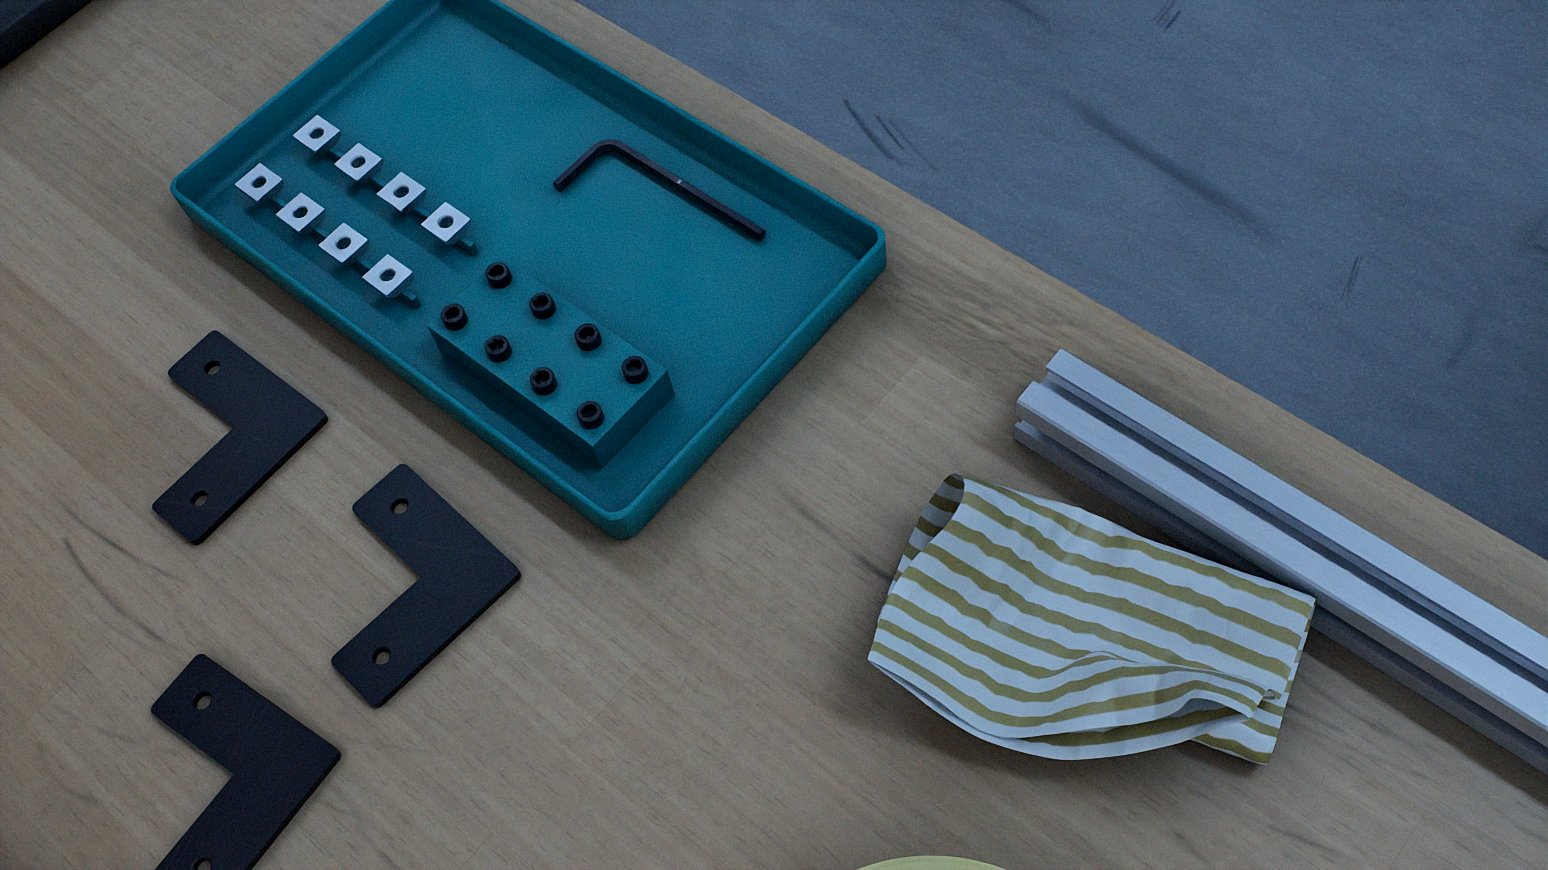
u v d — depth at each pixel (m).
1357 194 1.680
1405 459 1.513
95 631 0.581
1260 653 0.519
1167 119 1.758
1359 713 0.522
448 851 0.526
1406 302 1.604
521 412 0.610
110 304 0.661
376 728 0.551
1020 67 1.818
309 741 0.547
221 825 0.534
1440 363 1.564
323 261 0.659
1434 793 0.506
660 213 0.655
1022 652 0.534
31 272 0.674
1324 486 0.566
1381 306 1.605
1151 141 1.743
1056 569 0.549
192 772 0.549
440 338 0.613
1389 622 0.506
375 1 0.741
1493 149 1.694
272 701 0.560
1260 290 1.628
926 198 1.731
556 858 0.521
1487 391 1.543
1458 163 1.689
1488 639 0.508
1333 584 0.514
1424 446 1.518
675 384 0.611
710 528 0.580
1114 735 0.500
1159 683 0.491
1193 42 1.813
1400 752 0.514
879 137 1.783
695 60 1.871
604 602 0.568
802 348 0.606
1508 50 1.764
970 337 0.613
